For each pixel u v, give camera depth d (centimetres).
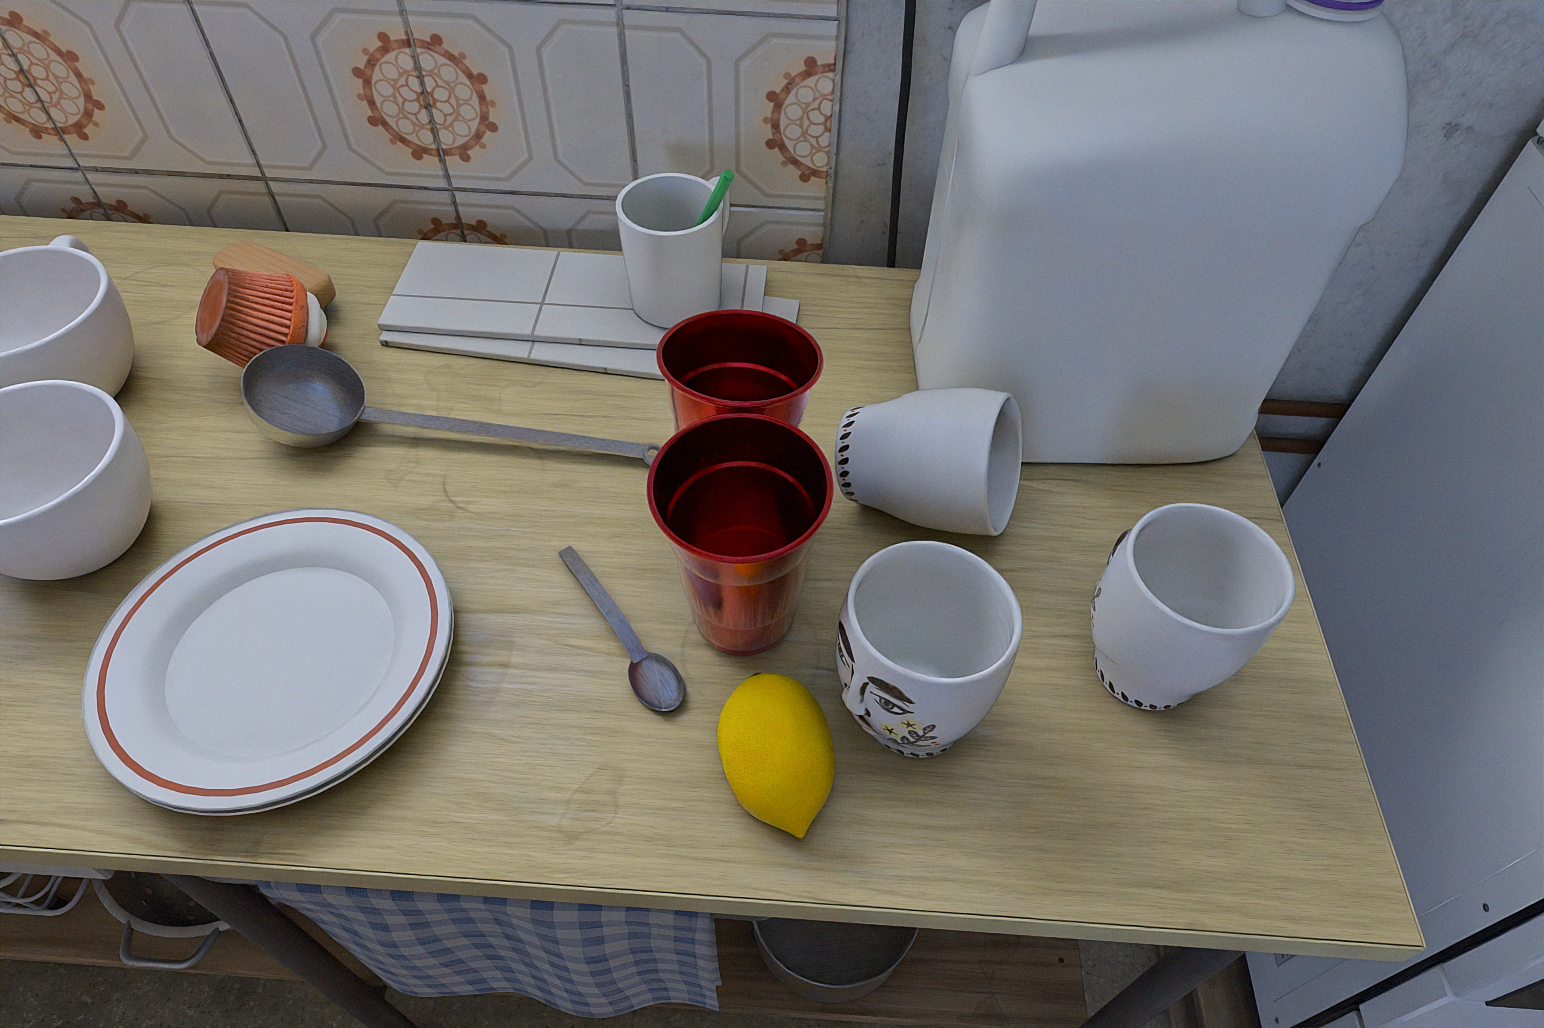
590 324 73.0
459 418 68.6
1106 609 51.7
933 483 57.1
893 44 69.8
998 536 63.3
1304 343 88.4
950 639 54.6
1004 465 63.1
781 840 50.6
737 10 67.6
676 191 71.2
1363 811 52.3
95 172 81.1
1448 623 74.8
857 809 51.7
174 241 80.2
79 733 53.3
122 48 72.5
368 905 58.1
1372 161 50.0
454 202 81.3
